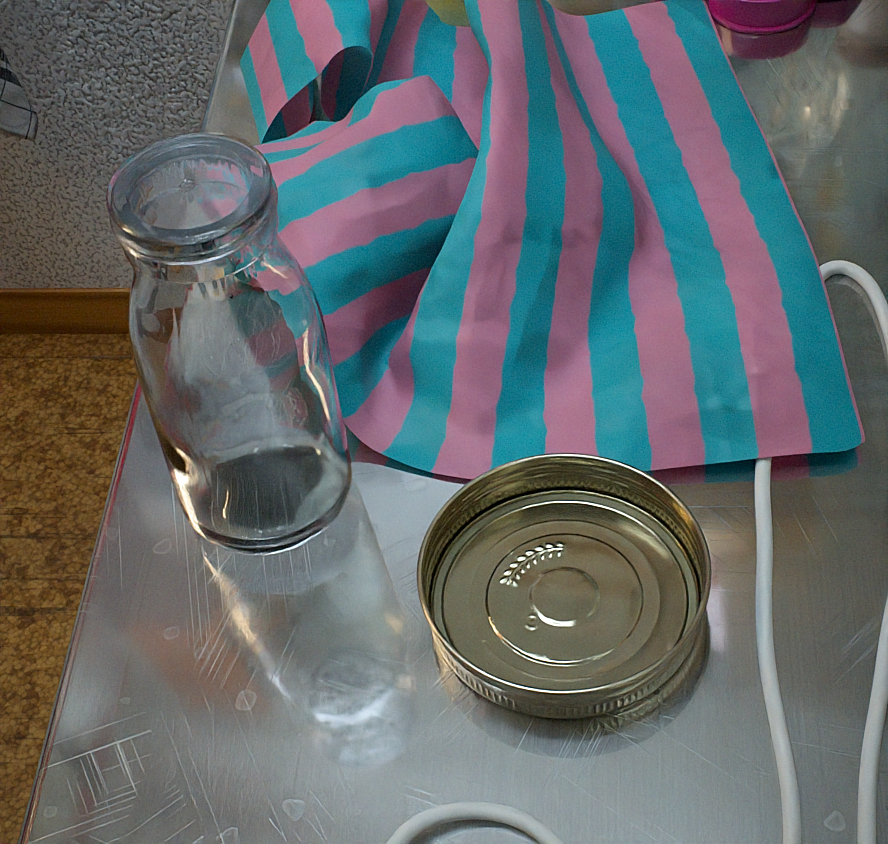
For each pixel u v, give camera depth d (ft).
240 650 1.706
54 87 5.318
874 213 2.057
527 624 1.691
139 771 1.623
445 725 1.631
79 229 5.794
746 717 1.614
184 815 1.589
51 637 5.306
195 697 1.673
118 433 5.850
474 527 1.780
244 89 2.308
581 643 1.672
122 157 5.526
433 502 1.812
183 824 1.583
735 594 1.707
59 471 5.755
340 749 1.623
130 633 1.729
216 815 1.586
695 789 1.568
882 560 1.721
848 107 2.191
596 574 1.725
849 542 1.739
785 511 1.771
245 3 2.440
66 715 1.670
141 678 1.692
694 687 1.639
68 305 6.061
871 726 1.581
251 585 1.758
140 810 1.596
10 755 5.037
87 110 5.382
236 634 1.719
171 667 1.698
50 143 5.500
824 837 1.528
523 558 1.744
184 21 5.087
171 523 1.819
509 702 1.623
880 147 2.136
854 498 1.775
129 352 6.102
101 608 1.752
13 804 4.929
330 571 1.762
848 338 1.925
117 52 5.194
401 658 1.685
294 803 1.589
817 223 2.053
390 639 1.701
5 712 5.137
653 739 1.605
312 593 1.745
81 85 5.304
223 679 1.684
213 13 5.057
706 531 1.761
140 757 1.633
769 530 1.738
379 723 1.638
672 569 1.725
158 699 1.675
